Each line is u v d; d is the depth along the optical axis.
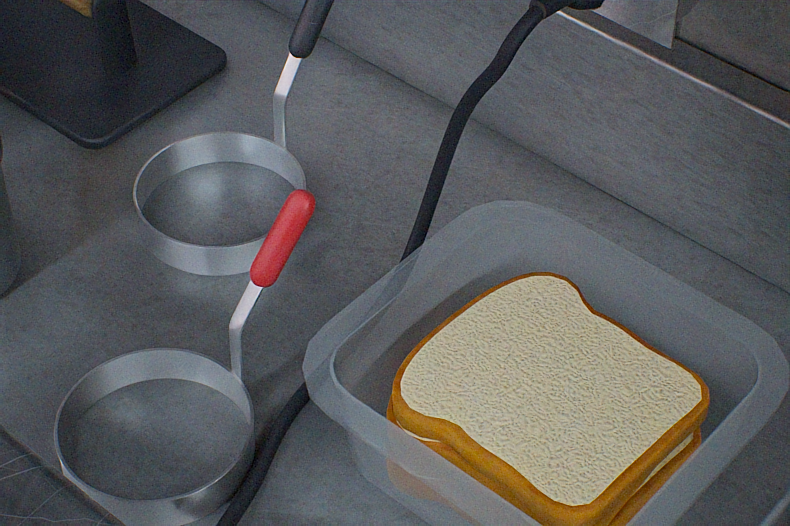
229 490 0.720
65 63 0.932
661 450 0.677
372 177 0.877
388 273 0.825
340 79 0.937
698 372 0.779
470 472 0.686
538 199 0.865
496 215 0.856
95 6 0.888
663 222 0.849
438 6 0.878
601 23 0.809
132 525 0.711
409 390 0.696
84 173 0.879
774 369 0.780
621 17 0.750
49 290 0.816
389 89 0.931
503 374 0.703
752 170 0.786
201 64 0.932
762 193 0.789
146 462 0.738
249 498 0.714
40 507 0.461
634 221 0.853
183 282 0.820
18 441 0.480
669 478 0.704
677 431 0.681
